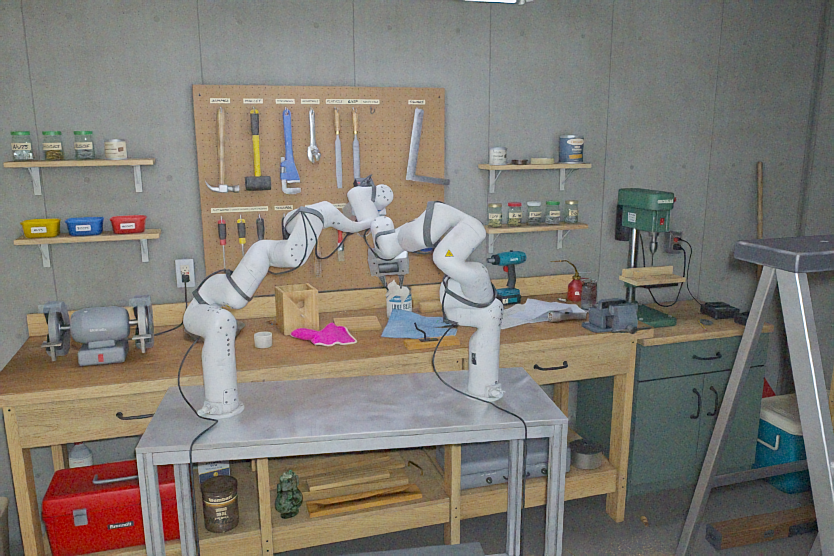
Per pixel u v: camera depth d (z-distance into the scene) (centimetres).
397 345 253.0
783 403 334.2
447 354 249.8
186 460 181.4
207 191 273.4
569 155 307.4
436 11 288.1
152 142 266.0
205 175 271.9
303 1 271.6
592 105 318.7
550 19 303.8
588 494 291.5
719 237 356.3
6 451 273.7
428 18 287.7
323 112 280.4
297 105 276.8
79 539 233.2
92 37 252.4
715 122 340.8
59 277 266.2
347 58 281.3
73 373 225.1
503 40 299.4
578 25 308.3
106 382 217.0
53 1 246.3
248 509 263.5
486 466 278.2
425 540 284.9
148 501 182.8
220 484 250.0
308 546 257.1
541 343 260.7
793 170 361.5
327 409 202.7
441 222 191.0
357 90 282.7
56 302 229.7
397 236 202.9
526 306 298.6
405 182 297.0
